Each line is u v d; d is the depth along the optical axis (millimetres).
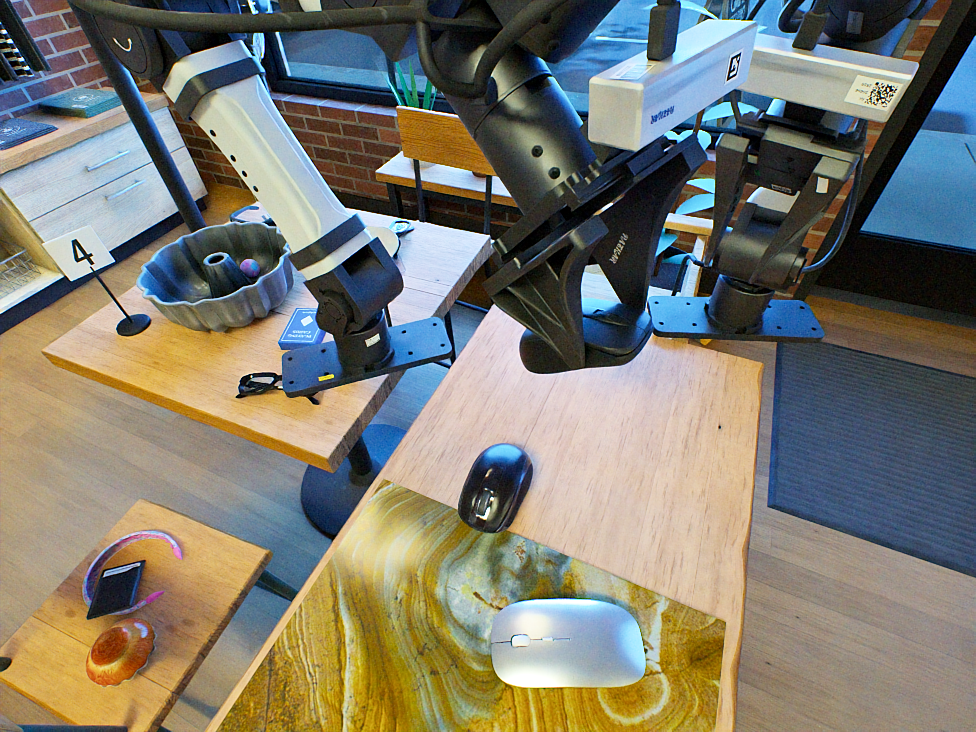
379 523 442
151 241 2501
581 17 226
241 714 345
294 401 758
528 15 182
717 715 337
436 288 946
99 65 2364
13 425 1693
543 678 337
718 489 456
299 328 850
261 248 991
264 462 1550
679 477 466
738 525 431
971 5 1356
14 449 1621
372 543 429
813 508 1371
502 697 347
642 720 335
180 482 1510
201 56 385
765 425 1580
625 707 340
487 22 244
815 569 1262
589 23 231
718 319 591
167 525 926
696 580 400
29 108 2171
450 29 247
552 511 447
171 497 1475
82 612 821
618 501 451
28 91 2152
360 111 2182
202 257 968
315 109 2278
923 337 1832
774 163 366
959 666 1104
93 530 1409
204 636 789
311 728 338
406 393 1730
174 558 881
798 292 1898
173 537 909
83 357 845
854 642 1144
